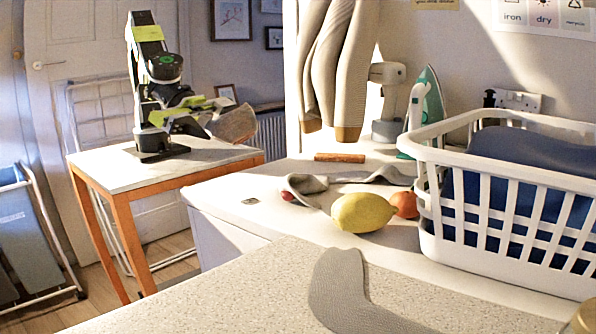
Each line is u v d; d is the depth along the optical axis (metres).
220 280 0.449
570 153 0.499
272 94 2.565
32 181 1.209
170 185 0.804
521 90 0.890
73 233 1.673
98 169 0.829
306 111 1.038
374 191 0.735
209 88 2.179
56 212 1.667
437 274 0.447
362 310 0.381
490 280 0.421
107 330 0.336
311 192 0.722
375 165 0.895
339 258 0.493
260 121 2.422
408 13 1.019
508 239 0.377
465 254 0.430
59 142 1.529
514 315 0.346
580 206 0.391
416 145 0.403
